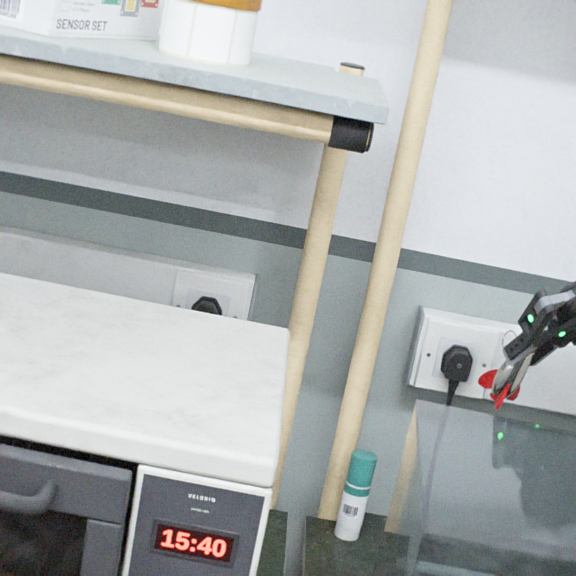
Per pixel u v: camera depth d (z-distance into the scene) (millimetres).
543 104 1347
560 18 1320
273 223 1394
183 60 1087
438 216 1387
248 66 1139
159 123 1365
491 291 1410
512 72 1338
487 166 1369
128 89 1062
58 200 1392
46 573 1085
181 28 1095
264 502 900
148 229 1399
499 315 1418
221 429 928
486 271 1403
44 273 1382
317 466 1477
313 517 1408
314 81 1125
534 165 1367
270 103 1071
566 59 1332
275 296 1418
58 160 1379
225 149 1371
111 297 1188
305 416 1459
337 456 1395
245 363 1082
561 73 1337
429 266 1403
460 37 1329
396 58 1338
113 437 889
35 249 1374
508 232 1390
